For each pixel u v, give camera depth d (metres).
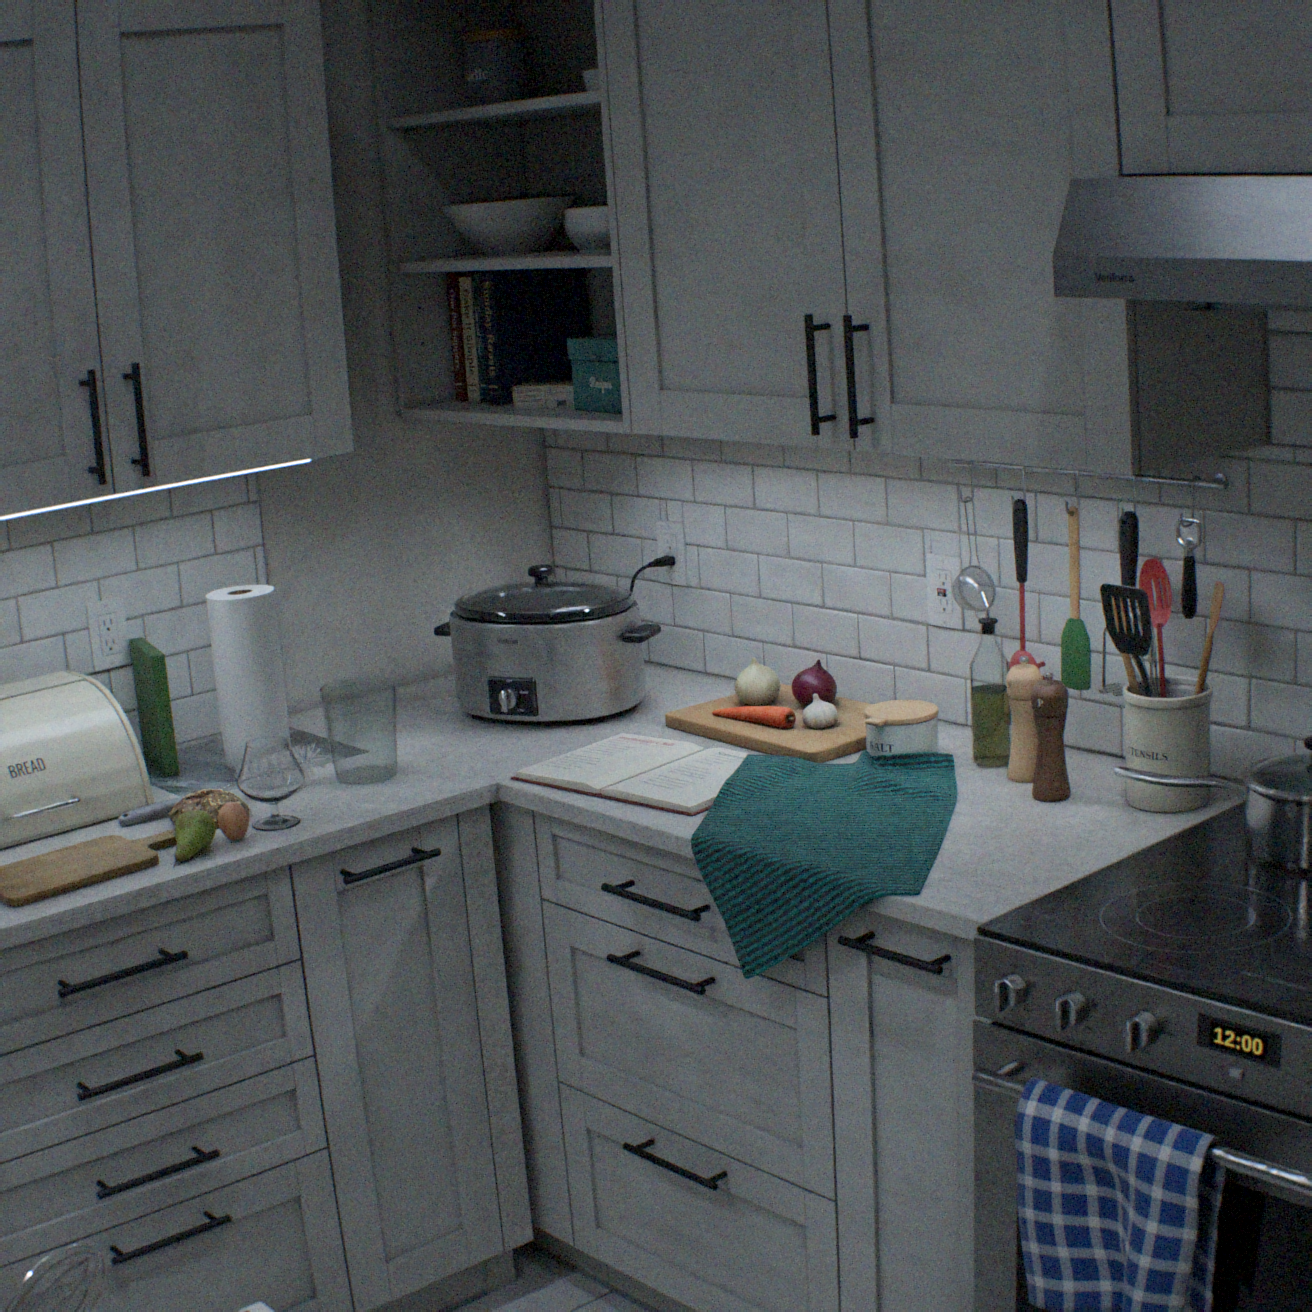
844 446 2.829
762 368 2.931
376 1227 3.075
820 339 2.821
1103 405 2.477
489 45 3.429
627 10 2.973
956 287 2.626
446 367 3.673
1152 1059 2.193
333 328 3.146
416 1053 3.096
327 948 2.953
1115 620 2.739
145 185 2.900
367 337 3.576
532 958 3.168
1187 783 2.550
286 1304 2.987
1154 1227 2.107
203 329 3.002
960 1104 2.515
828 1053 2.686
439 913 3.082
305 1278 3.005
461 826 3.089
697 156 2.939
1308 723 2.710
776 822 2.792
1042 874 2.522
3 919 2.598
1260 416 2.648
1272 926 2.283
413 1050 3.092
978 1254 2.455
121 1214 2.767
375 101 3.510
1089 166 2.411
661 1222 3.071
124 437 2.931
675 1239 3.053
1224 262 2.128
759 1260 2.905
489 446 3.786
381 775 3.160
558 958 3.114
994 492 3.061
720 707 3.336
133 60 2.852
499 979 3.177
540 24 3.609
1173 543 2.827
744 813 2.841
